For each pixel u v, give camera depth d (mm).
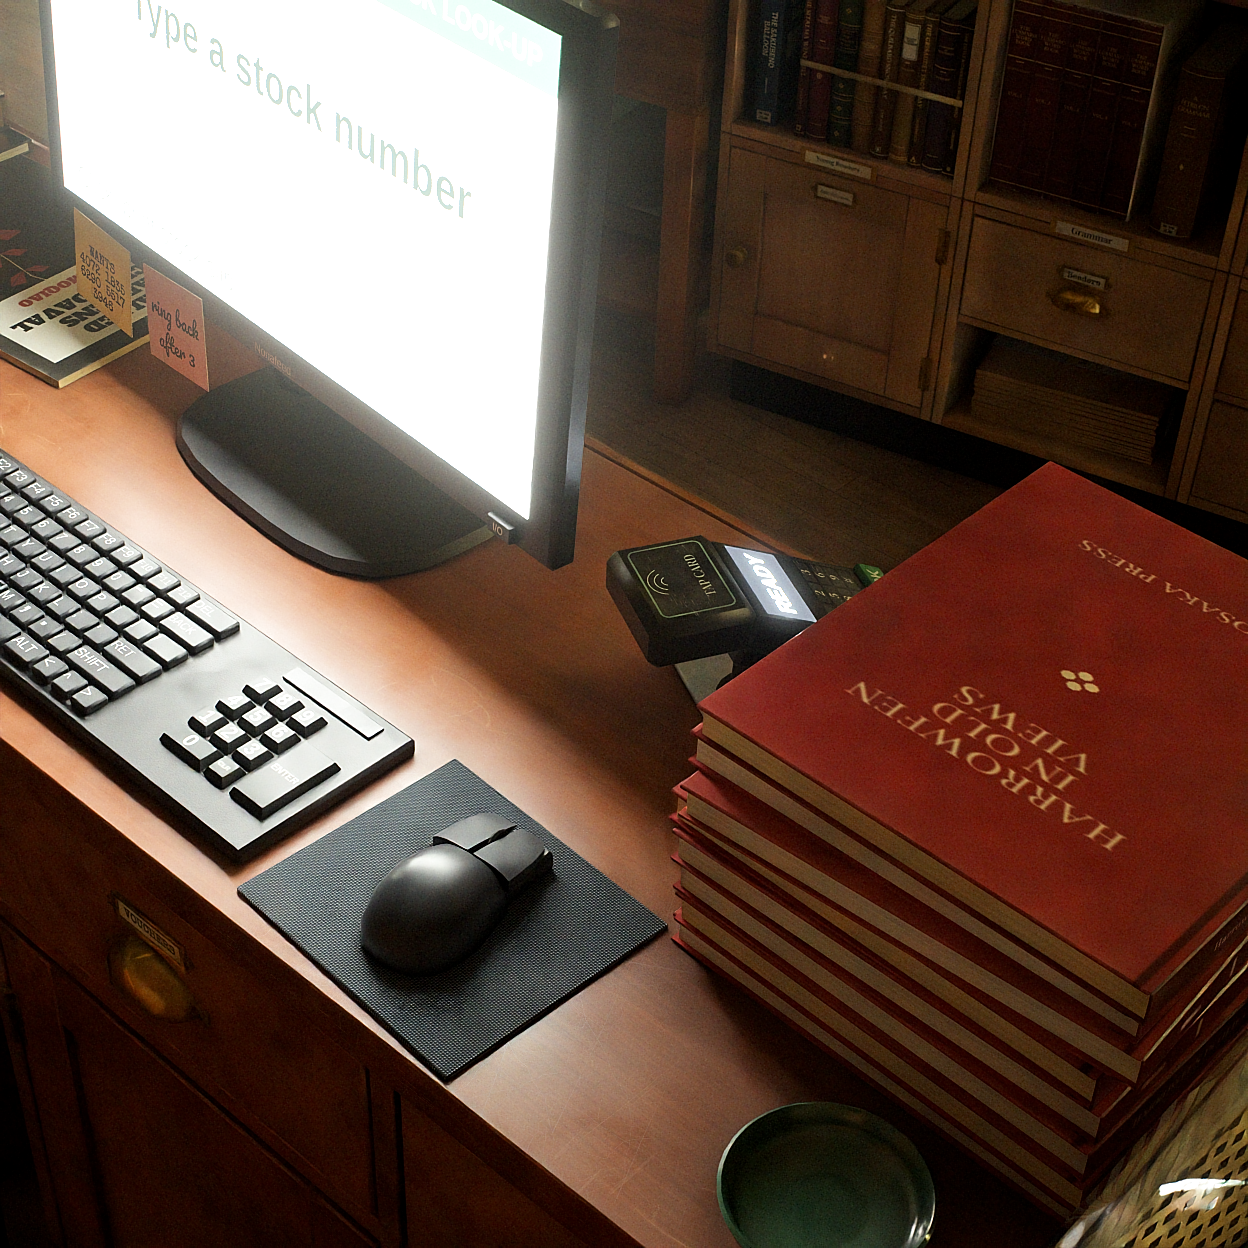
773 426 3215
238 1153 1283
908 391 3062
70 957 1334
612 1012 1090
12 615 1292
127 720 1231
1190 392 2840
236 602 1333
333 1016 1097
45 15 1422
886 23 2785
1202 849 954
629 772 1226
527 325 1143
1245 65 2680
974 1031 980
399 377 1253
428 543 1367
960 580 1097
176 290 1415
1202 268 2736
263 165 1284
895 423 3141
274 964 1117
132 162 1402
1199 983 950
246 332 1369
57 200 1501
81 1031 1372
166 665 1264
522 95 1080
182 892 1156
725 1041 1078
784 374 3155
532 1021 1084
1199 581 1102
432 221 1175
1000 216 2839
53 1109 1481
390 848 1170
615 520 1410
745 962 1086
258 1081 1213
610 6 2919
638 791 1214
